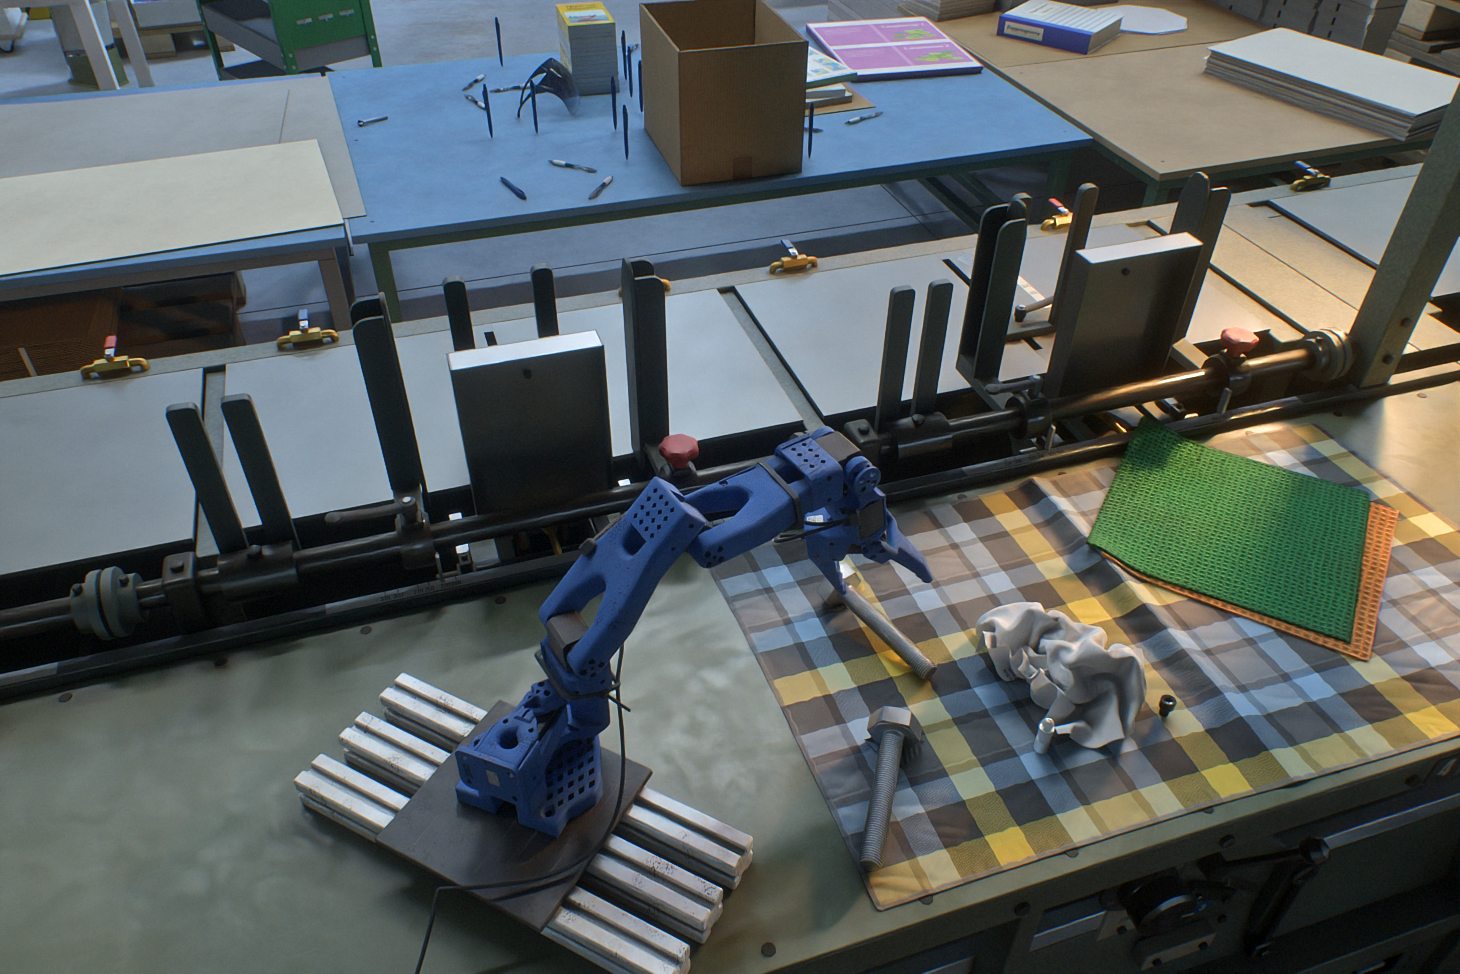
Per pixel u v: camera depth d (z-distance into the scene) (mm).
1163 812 857
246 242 2351
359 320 976
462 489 1164
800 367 1348
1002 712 932
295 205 2480
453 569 1318
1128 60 3342
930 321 1100
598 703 815
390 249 2459
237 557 972
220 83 3094
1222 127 2924
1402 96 2903
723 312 1450
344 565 1001
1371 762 898
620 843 796
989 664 973
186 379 1311
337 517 958
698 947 768
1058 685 937
